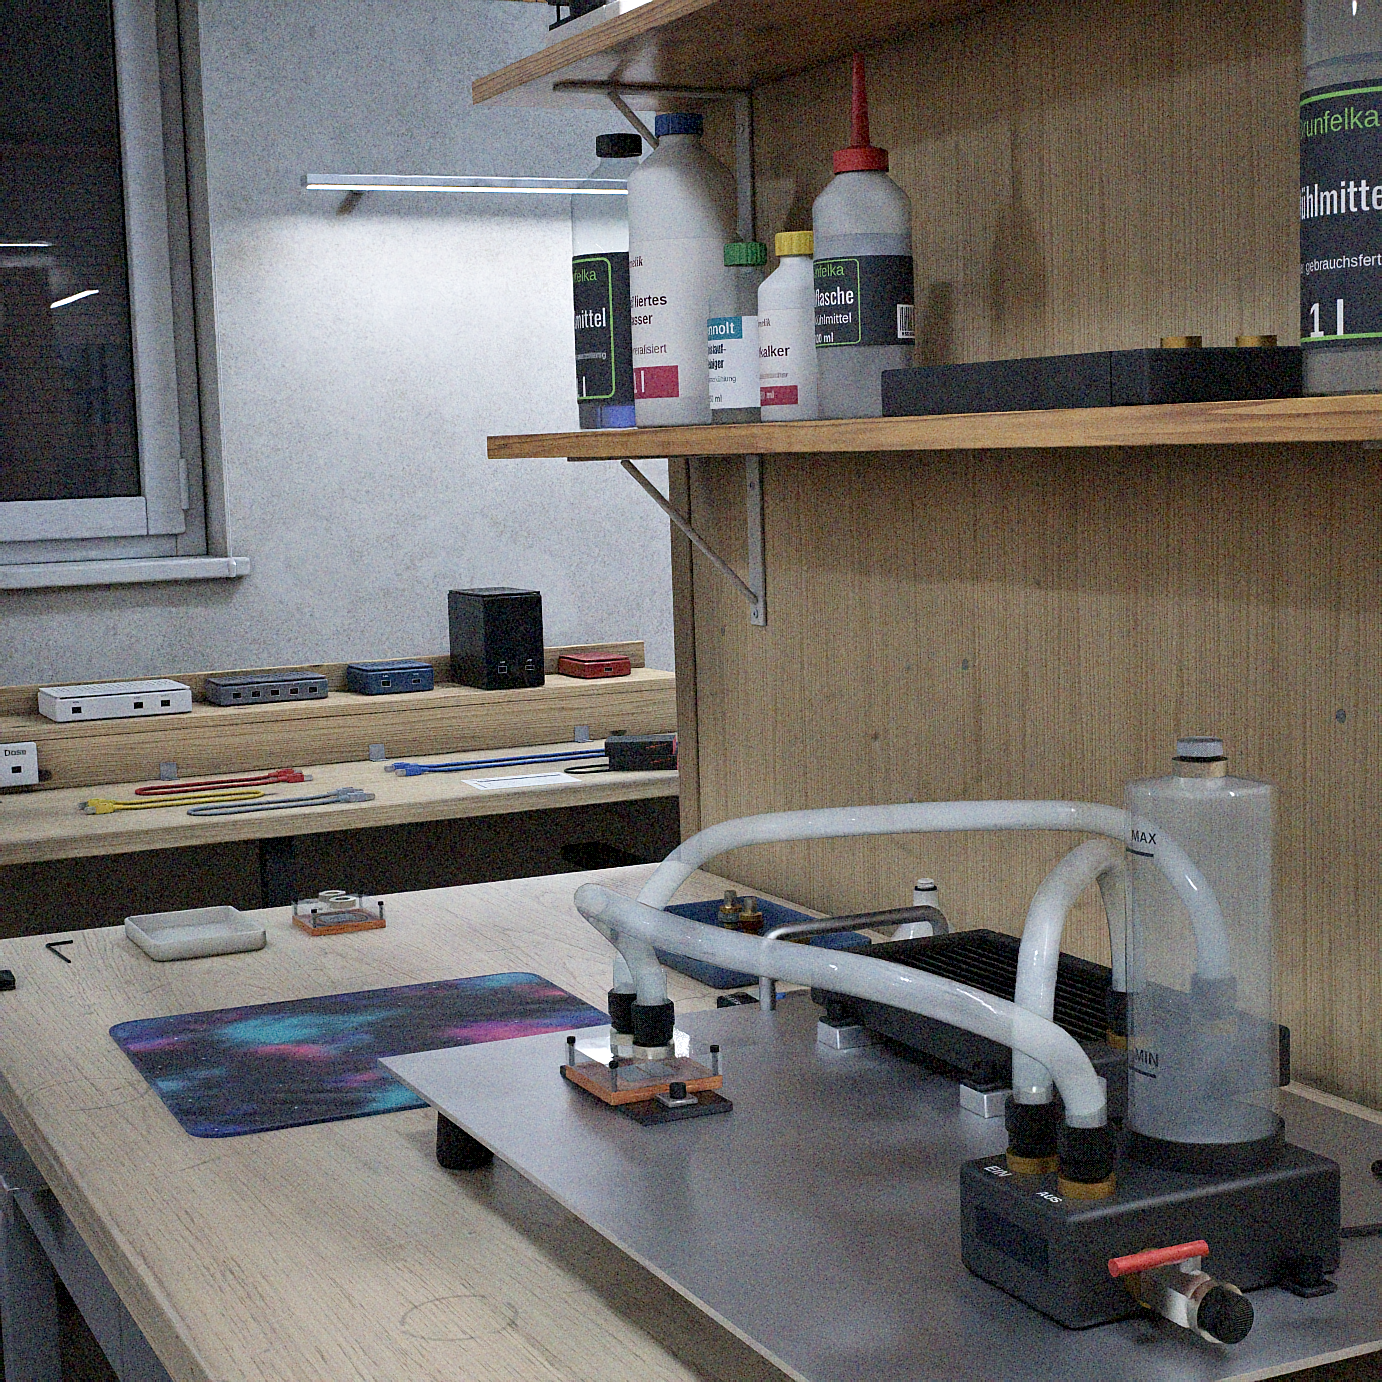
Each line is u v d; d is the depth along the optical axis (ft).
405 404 12.421
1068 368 4.149
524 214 12.617
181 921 6.293
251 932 5.986
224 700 11.570
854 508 6.000
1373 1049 4.355
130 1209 3.963
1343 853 4.389
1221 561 4.654
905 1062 4.074
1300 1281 2.932
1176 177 4.690
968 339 5.443
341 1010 5.292
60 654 11.758
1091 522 5.050
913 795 5.837
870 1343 2.818
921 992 4.005
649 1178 3.478
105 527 12.133
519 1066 4.131
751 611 6.557
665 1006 3.853
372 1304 3.484
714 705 6.856
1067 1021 3.869
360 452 12.338
